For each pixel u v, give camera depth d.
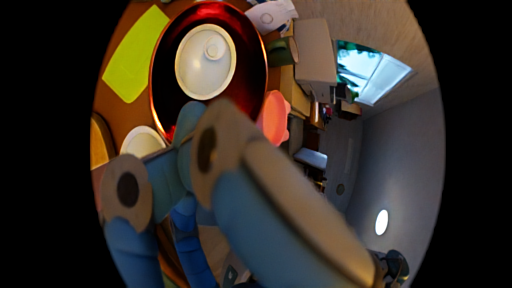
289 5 0.115
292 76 0.421
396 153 0.462
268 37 0.259
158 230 0.209
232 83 0.178
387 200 0.522
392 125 0.584
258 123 0.228
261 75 0.154
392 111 0.544
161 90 0.060
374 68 0.400
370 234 0.692
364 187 1.728
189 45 0.056
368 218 1.006
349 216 2.313
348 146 2.897
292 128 1.159
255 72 0.163
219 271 0.878
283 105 0.293
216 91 0.113
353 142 2.721
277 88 0.347
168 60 0.054
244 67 0.167
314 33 0.312
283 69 0.443
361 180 2.091
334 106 2.412
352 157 2.809
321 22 0.267
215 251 0.871
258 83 0.163
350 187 2.849
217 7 0.053
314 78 0.365
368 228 0.852
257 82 0.164
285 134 0.312
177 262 0.255
